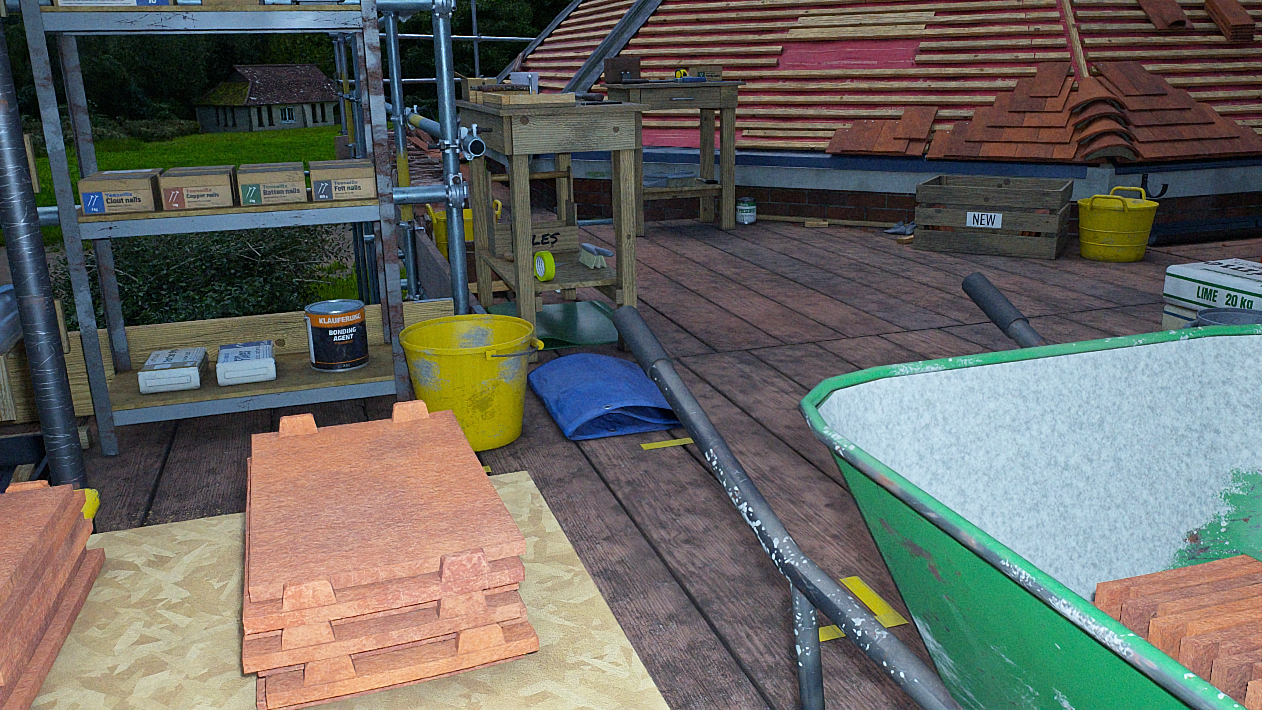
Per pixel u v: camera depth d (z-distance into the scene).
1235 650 0.628
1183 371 0.967
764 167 5.392
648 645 1.539
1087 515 0.916
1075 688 0.557
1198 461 0.959
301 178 2.349
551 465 2.234
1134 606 0.680
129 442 2.422
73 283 2.219
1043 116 4.794
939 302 3.630
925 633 0.769
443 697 0.619
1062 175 4.655
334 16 2.245
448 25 2.674
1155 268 4.123
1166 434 0.952
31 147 2.226
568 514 1.990
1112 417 0.937
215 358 2.670
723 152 5.142
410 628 0.601
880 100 5.289
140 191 2.247
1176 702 0.458
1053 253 4.330
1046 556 0.899
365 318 2.590
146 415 2.345
